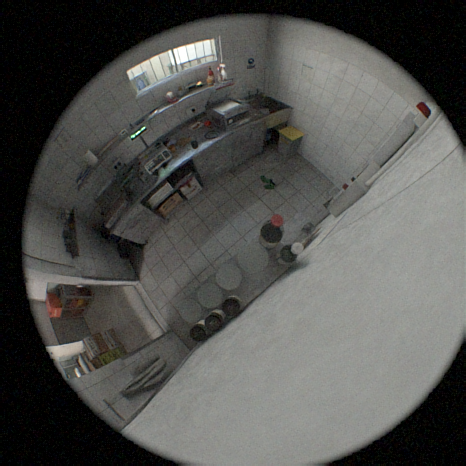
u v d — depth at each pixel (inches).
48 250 19.30
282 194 95.07
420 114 5.64
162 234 88.98
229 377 5.67
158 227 89.93
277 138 96.81
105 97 17.36
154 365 41.17
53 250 22.63
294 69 43.21
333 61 25.39
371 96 29.98
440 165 2.74
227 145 71.52
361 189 19.93
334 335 3.86
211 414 3.10
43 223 17.39
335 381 2.19
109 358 49.84
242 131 68.75
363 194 20.23
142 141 50.58
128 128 40.10
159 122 51.71
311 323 5.69
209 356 11.36
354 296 4.75
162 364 45.16
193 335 19.59
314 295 8.07
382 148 20.41
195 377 7.94
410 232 3.88
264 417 2.20
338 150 73.38
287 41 24.64
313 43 19.57
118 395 16.04
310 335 4.93
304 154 99.69
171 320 78.13
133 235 69.86
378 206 10.01
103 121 26.70
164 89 36.44
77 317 62.28
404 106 19.91
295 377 3.29
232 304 20.76
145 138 53.51
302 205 93.72
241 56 37.37
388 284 3.46
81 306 66.19
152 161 55.93
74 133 16.72
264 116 67.20
